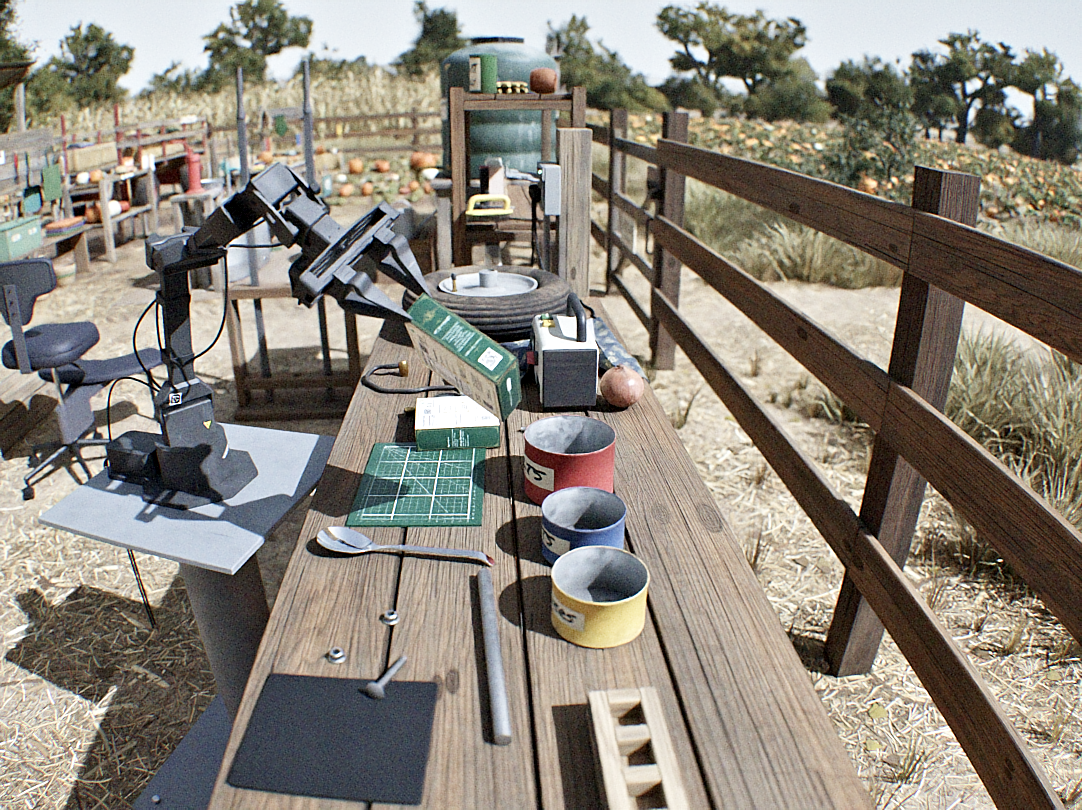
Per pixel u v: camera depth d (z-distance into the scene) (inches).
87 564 86.09
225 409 134.04
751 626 29.22
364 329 179.70
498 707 24.52
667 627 29.38
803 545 92.74
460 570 33.15
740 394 97.40
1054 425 100.02
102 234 350.42
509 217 89.67
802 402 137.19
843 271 224.06
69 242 253.16
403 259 30.54
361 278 28.85
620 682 26.47
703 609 30.40
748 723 24.22
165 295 40.13
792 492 80.39
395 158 720.71
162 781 55.35
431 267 221.45
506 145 203.19
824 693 67.76
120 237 316.92
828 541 70.96
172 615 78.29
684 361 158.11
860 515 66.12
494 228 88.14
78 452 105.17
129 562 87.36
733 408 100.57
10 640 70.07
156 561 88.03
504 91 91.53
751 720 24.35
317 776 21.77
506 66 194.30
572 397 48.90
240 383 129.74
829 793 20.88
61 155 369.06
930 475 52.40
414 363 58.55
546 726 24.46
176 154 434.27
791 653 27.53
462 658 27.72
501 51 194.83
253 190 28.67
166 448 44.39
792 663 26.99
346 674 26.67
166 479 44.89
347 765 22.32
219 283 217.09
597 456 37.08
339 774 21.93
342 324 183.87
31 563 84.87
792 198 76.95
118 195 309.01
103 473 47.56
